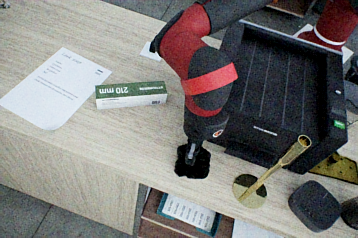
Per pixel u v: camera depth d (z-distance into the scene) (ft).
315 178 2.797
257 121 2.330
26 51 3.200
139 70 3.281
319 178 2.803
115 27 3.646
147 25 3.760
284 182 2.723
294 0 9.771
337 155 2.868
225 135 2.626
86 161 2.659
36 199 5.255
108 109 2.912
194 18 1.944
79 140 2.666
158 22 3.828
